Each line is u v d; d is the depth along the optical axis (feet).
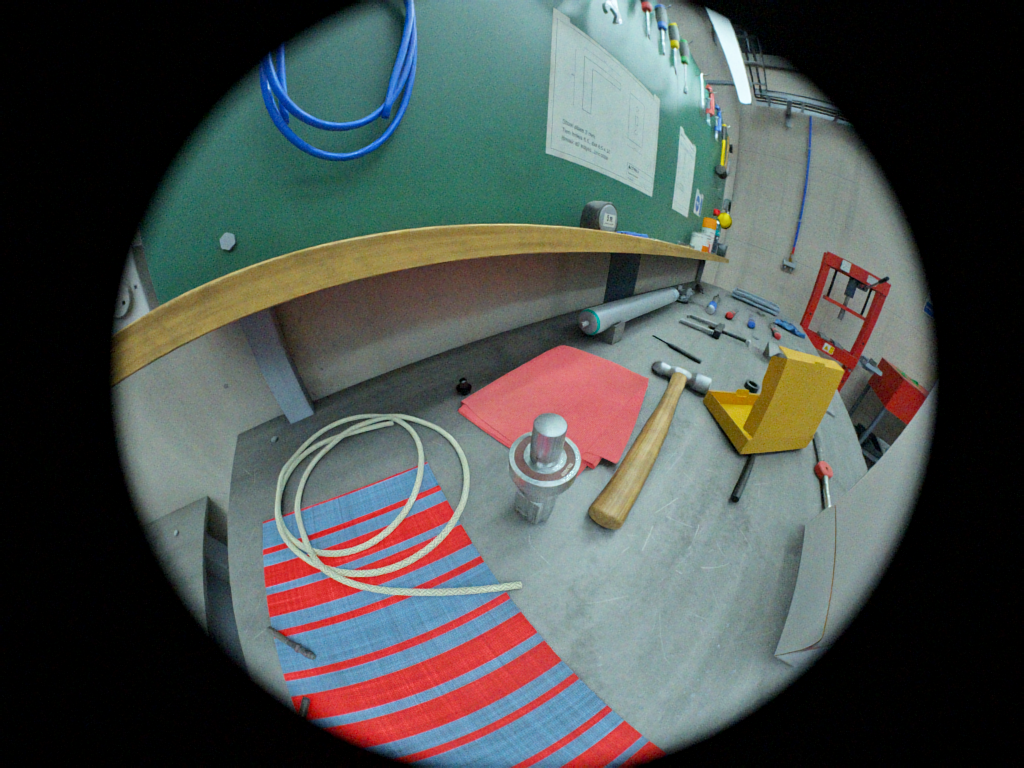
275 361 0.697
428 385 1.125
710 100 1.494
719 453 0.819
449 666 0.291
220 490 0.664
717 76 1.771
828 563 0.256
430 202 0.801
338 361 1.002
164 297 0.263
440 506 0.644
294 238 0.543
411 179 0.705
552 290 1.773
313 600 0.335
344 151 0.498
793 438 0.720
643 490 0.712
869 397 3.148
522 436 0.565
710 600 0.386
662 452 0.842
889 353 2.419
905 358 1.954
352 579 0.417
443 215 0.864
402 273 1.037
